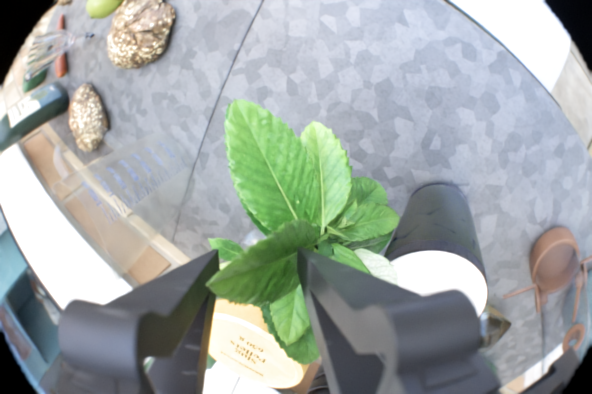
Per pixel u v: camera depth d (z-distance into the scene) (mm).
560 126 211
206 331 97
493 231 294
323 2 251
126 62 323
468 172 279
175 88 355
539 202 257
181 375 80
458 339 53
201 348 89
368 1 236
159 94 367
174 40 322
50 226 401
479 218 295
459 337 53
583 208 229
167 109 374
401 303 58
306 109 312
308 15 263
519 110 228
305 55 285
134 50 306
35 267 388
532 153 240
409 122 281
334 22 258
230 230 430
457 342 52
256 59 303
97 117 402
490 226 294
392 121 287
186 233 469
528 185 256
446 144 276
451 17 214
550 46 263
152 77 358
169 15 295
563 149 219
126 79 375
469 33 215
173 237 489
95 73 392
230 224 425
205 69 328
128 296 72
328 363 90
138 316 51
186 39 317
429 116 270
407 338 52
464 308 56
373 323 60
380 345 57
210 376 385
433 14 220
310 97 305
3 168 425
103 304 54
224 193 403
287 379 209
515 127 238
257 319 192
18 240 392
